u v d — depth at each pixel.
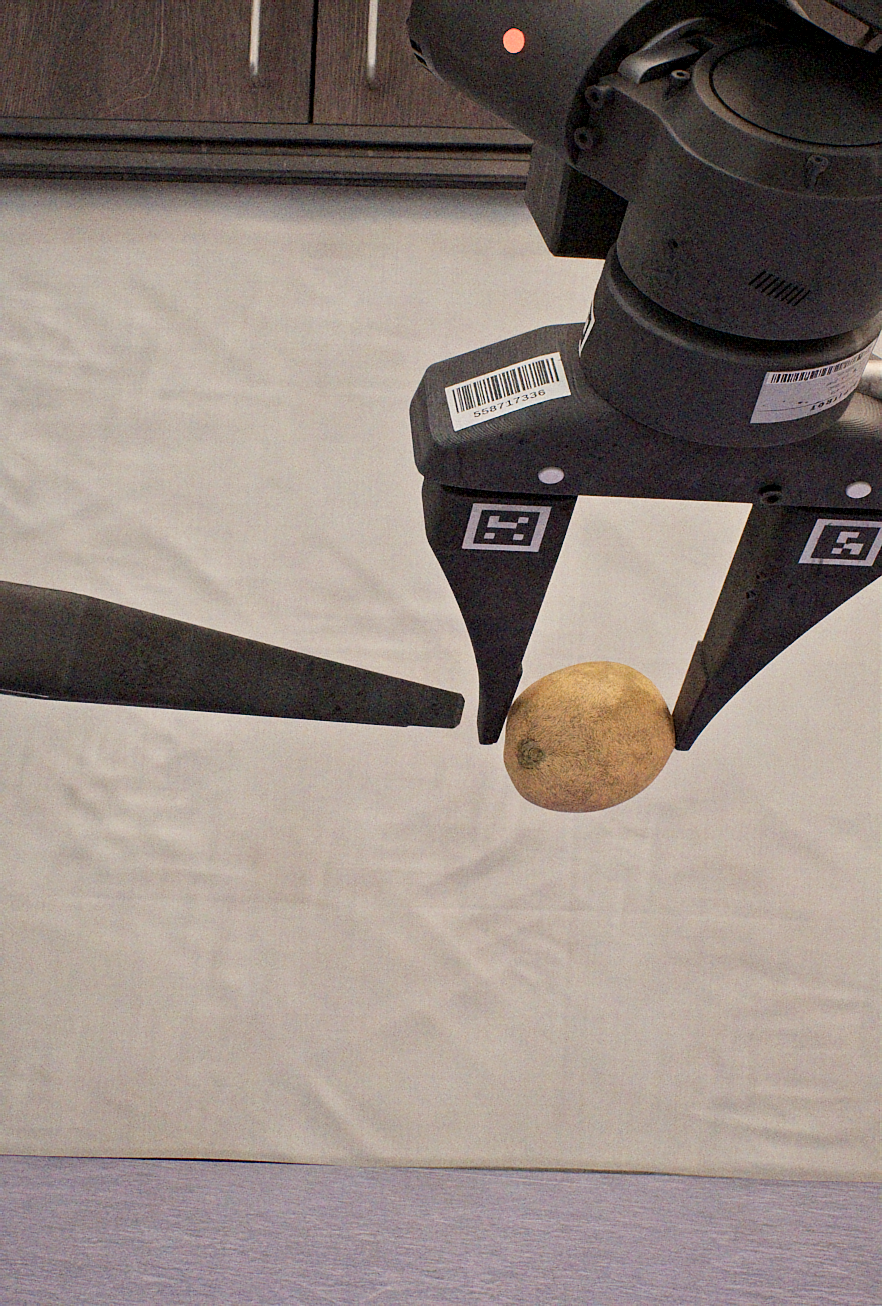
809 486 0.569
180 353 1.260
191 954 1.251
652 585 1.258
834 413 0.547
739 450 0.557
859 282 0.508
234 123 1.230
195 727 1.254
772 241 0.494
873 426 0.558
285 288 1.265
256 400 1.262
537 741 0.650
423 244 1.263
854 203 0.486
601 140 0.515
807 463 0.562
